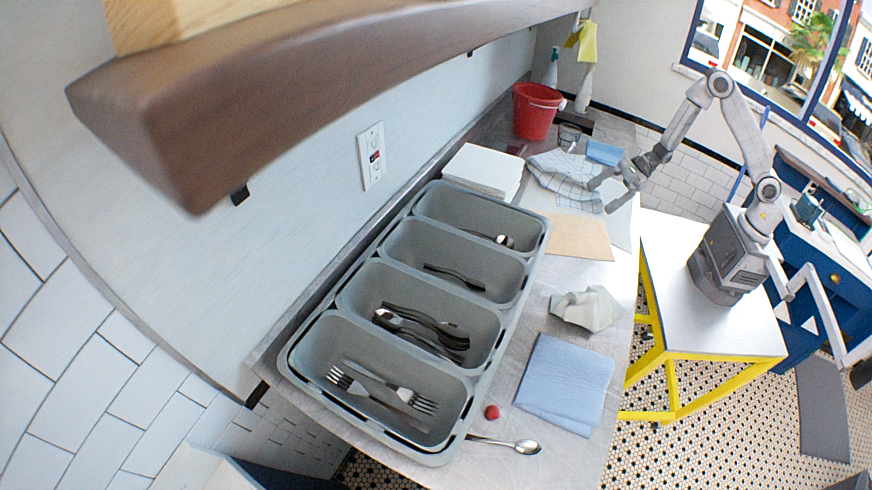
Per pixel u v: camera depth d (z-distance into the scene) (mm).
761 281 623
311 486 644
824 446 826
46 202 124
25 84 76
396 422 459
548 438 451
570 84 1425
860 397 931
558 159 974
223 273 346
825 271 759
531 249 673
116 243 201
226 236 334
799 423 1004
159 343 268
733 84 467
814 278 399
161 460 279
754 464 937
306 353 472
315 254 517
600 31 1173
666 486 984
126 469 219
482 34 142
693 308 710
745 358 619
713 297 715
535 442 442
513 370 537
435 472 415
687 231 925
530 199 860
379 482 1064
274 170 372
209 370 356
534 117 1018
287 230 435
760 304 711
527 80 1390
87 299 178
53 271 141
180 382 309
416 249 690
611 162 1027
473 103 927
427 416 475
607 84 1329
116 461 206
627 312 620
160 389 278
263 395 489
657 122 1312
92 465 170
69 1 79
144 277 239
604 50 1225
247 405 451
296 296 505
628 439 1170
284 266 454
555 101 965
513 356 555
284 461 616
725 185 1284
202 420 355
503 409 488
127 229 209
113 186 184
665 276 786
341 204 536
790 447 927
